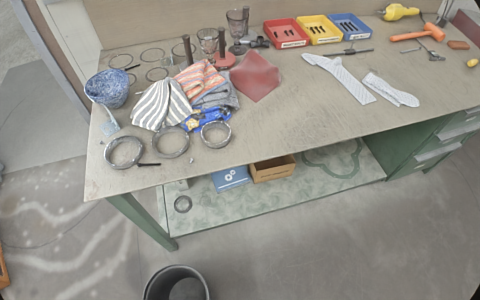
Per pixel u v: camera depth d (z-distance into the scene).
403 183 1.635
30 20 0.811
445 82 0.918
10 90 2.222
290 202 1.373
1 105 2.096
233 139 0.737
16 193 1.564
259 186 1.429
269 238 1.429
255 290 1.266
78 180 1.639
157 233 1.056
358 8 1.184
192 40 1.051
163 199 1.386
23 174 1.656
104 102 0.735
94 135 0.744
